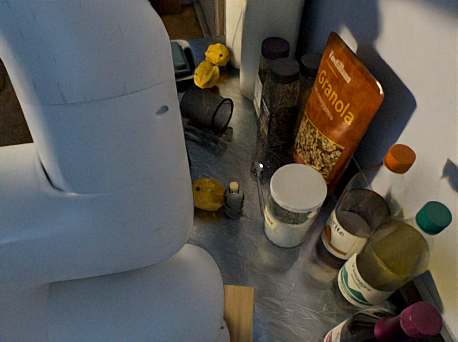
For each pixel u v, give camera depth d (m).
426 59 0.403
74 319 0.223
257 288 0.554
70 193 0.168
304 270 0.574
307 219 0.543
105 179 0.162
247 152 0.737
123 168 0.162
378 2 0.471
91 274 0.194
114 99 0.145
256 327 0.517
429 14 0.382
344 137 0.522
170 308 0.231
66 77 0.134
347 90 0.498
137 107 0.153
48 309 0.224
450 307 0.435
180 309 0.232
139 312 0.228
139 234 0.183
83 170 0.158
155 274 0.241
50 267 0.179
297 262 0.583
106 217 0.172
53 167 0.163
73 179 0.162
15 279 0.182
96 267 0.187
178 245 0.211
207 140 0.757
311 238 0.611
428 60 0.400
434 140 0.418
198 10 2.798
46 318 0.222
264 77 0.723
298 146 0.659
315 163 0.605
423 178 0.453
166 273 0.242
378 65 0.506
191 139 0.758
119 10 0.134
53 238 0.170
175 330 0.231
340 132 0.525
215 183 0.611
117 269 0.195
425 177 0.448
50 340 0.219
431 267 0.464
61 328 0.221
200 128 0.780
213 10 2.248
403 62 0.448
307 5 0.705
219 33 1.887
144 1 0.151
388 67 0.483
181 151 0.192
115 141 0.154
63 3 0.122
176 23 2.747
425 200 0.456
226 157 0.727
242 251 0.593
